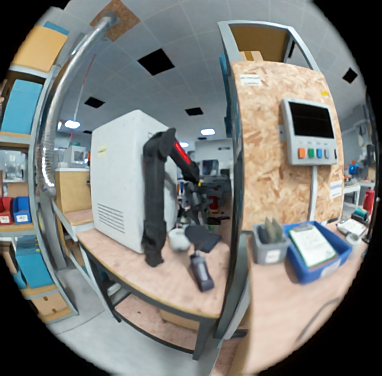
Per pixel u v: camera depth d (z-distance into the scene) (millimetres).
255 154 376
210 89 2810
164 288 256
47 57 221
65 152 778
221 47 1494
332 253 82
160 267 348
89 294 584
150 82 2488
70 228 448
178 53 1701
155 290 244
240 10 704
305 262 125
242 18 830
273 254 187
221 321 382
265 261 193
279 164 340
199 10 843
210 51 1622
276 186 343
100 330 265
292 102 275
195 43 1471
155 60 1823
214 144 7971
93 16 542
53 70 324
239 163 883
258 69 356
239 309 279
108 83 2204
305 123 258
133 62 1781
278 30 321
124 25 936
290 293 89
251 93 376
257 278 163
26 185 354
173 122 5094
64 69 498
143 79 2346
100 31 657
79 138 5215
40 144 452
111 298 662
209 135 6990
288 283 113
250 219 375
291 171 320
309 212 274
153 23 1035
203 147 8257
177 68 2096
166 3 723
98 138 525
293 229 241
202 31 1216
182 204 1242
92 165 544
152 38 1319
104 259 329
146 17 907
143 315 473
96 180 523
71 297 411
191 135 7042
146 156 400
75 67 597
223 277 289
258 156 371
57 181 565
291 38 301
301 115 263
